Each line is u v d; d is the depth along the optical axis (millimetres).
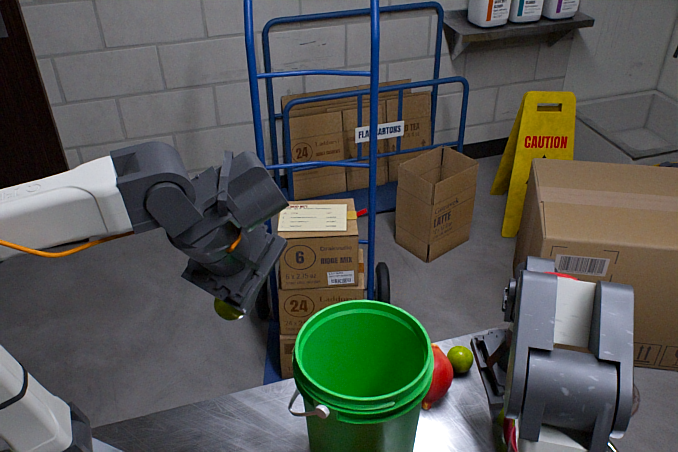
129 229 595
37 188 570
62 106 2582
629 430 1994
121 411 2069
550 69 3224
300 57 2777
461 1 2866
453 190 2553
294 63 2784
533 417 500
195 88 2712
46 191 567
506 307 766
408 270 2642
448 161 2724
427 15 2854
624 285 528
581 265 1991
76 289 2562
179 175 584
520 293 532
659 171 2263
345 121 2939
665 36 3327
